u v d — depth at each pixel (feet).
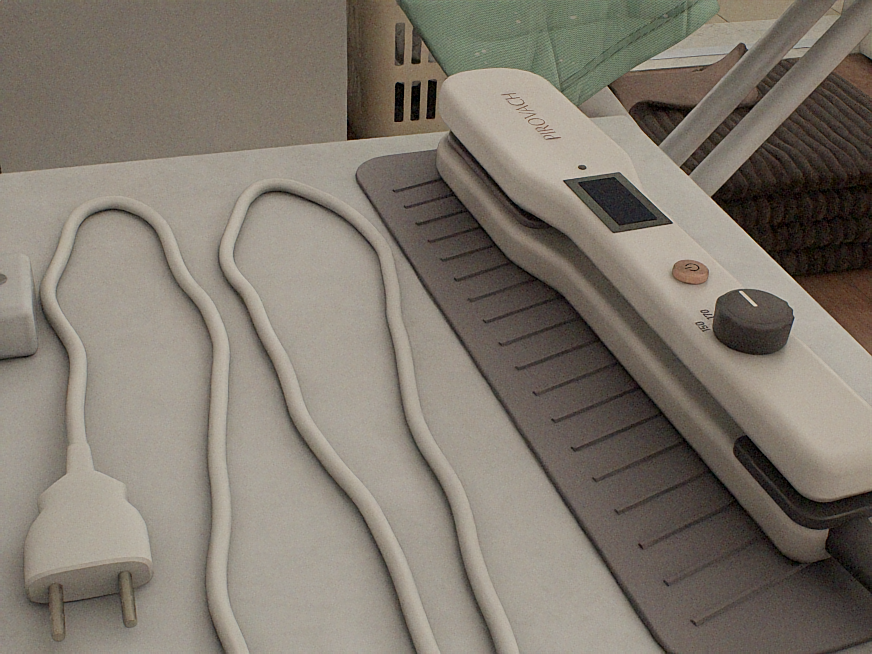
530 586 1.157
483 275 1.612
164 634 1.090
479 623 1.116
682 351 1.288
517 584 1.159
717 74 7.026
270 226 1.721
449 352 1.477
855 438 1.126
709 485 1.275
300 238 1.696
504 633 1.082
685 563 1.177
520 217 1.607
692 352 1.269
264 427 1.343
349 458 1.304
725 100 3.579
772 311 1.235
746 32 9.768
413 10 2.294
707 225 1.773
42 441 1.308
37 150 3.977
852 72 9.163
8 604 1.112
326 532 1.208
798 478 1.126
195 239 1.682
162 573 1.153
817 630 1.111
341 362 1.451
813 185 6.214
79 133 3.987
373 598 1.137
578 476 1.279
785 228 6.373
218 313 1.504
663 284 1.335
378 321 1.528
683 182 1.887
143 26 3.854
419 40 7.888
